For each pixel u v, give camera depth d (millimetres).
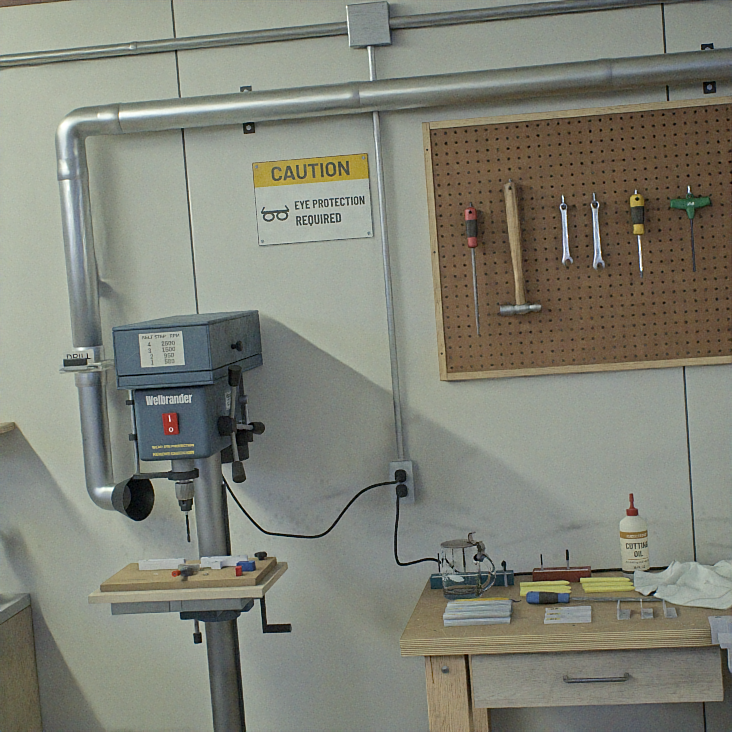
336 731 3988
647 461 3815
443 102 3720
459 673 3329
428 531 3909
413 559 3921
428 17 3765
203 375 3402
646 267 3749
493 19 3778
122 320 3979
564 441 3840
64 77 3947
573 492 3848
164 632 4034
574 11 3748
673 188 3724
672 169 3721
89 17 3924
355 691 3972
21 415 4040
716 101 3689
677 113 3708
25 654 4015
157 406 3449
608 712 3882
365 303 3883
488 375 3823
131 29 3911
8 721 3877
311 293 3901
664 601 3353
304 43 3850
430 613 3510
